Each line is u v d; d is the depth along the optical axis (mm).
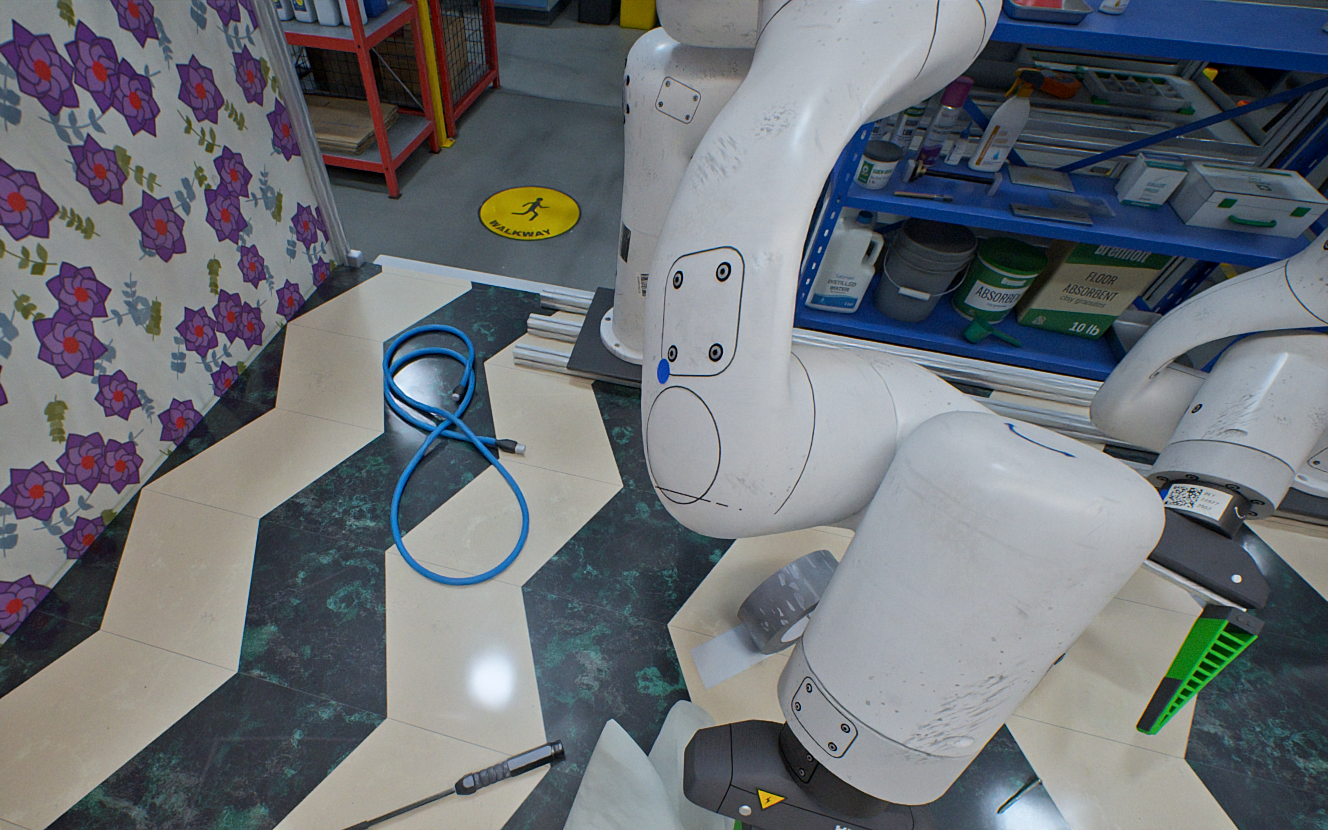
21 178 466
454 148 2889
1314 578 586
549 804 456
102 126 517
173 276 618
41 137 473
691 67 494
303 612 549
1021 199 1576
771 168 174
